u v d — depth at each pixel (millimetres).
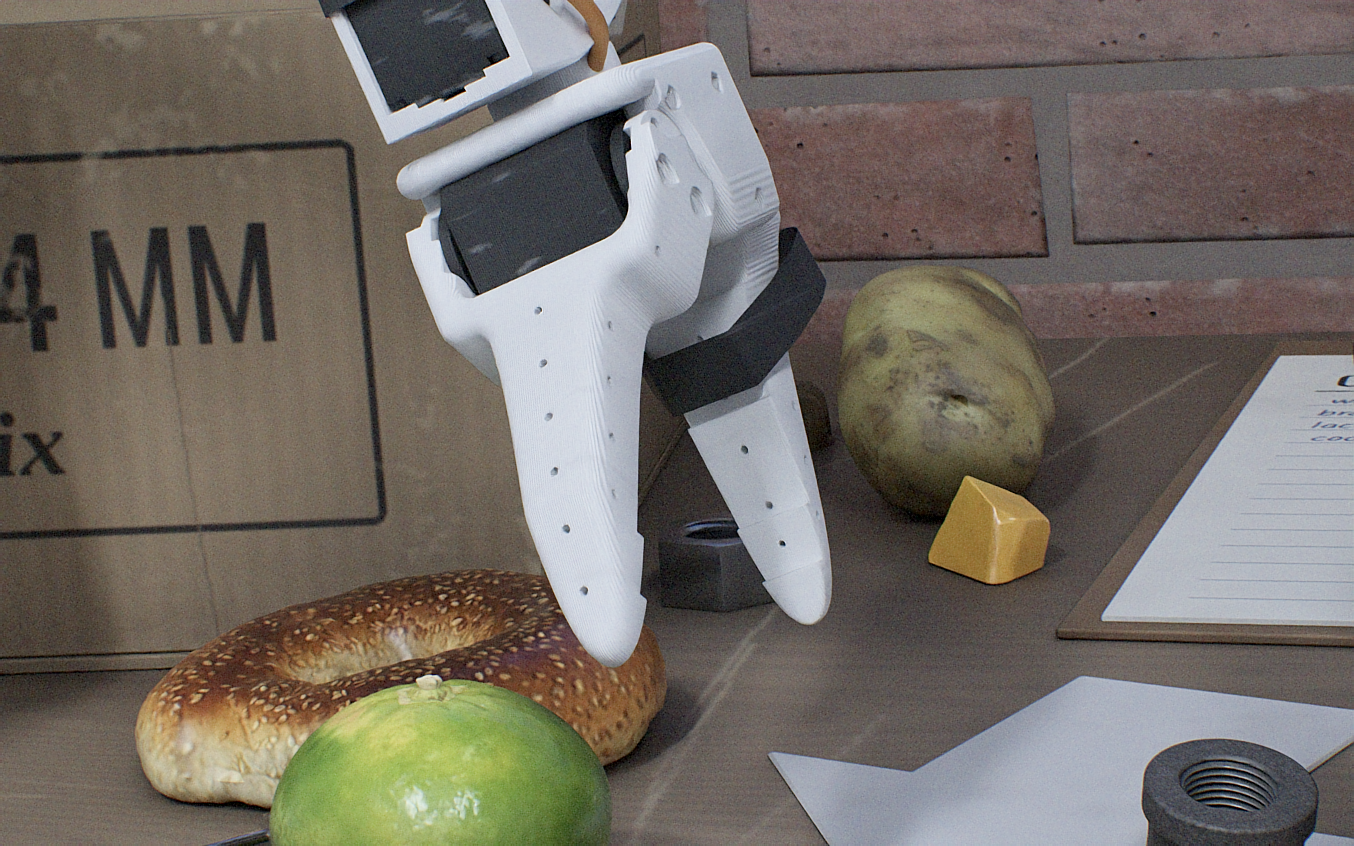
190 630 767
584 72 557
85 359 756
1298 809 538
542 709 584
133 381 756
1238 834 533
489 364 545
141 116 743
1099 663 722
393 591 713
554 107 536
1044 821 621
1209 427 938
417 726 568
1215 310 1131
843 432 856
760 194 570
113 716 737
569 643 667
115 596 767
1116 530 833
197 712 668
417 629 700
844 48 1142
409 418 749
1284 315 1126
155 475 760
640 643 682
